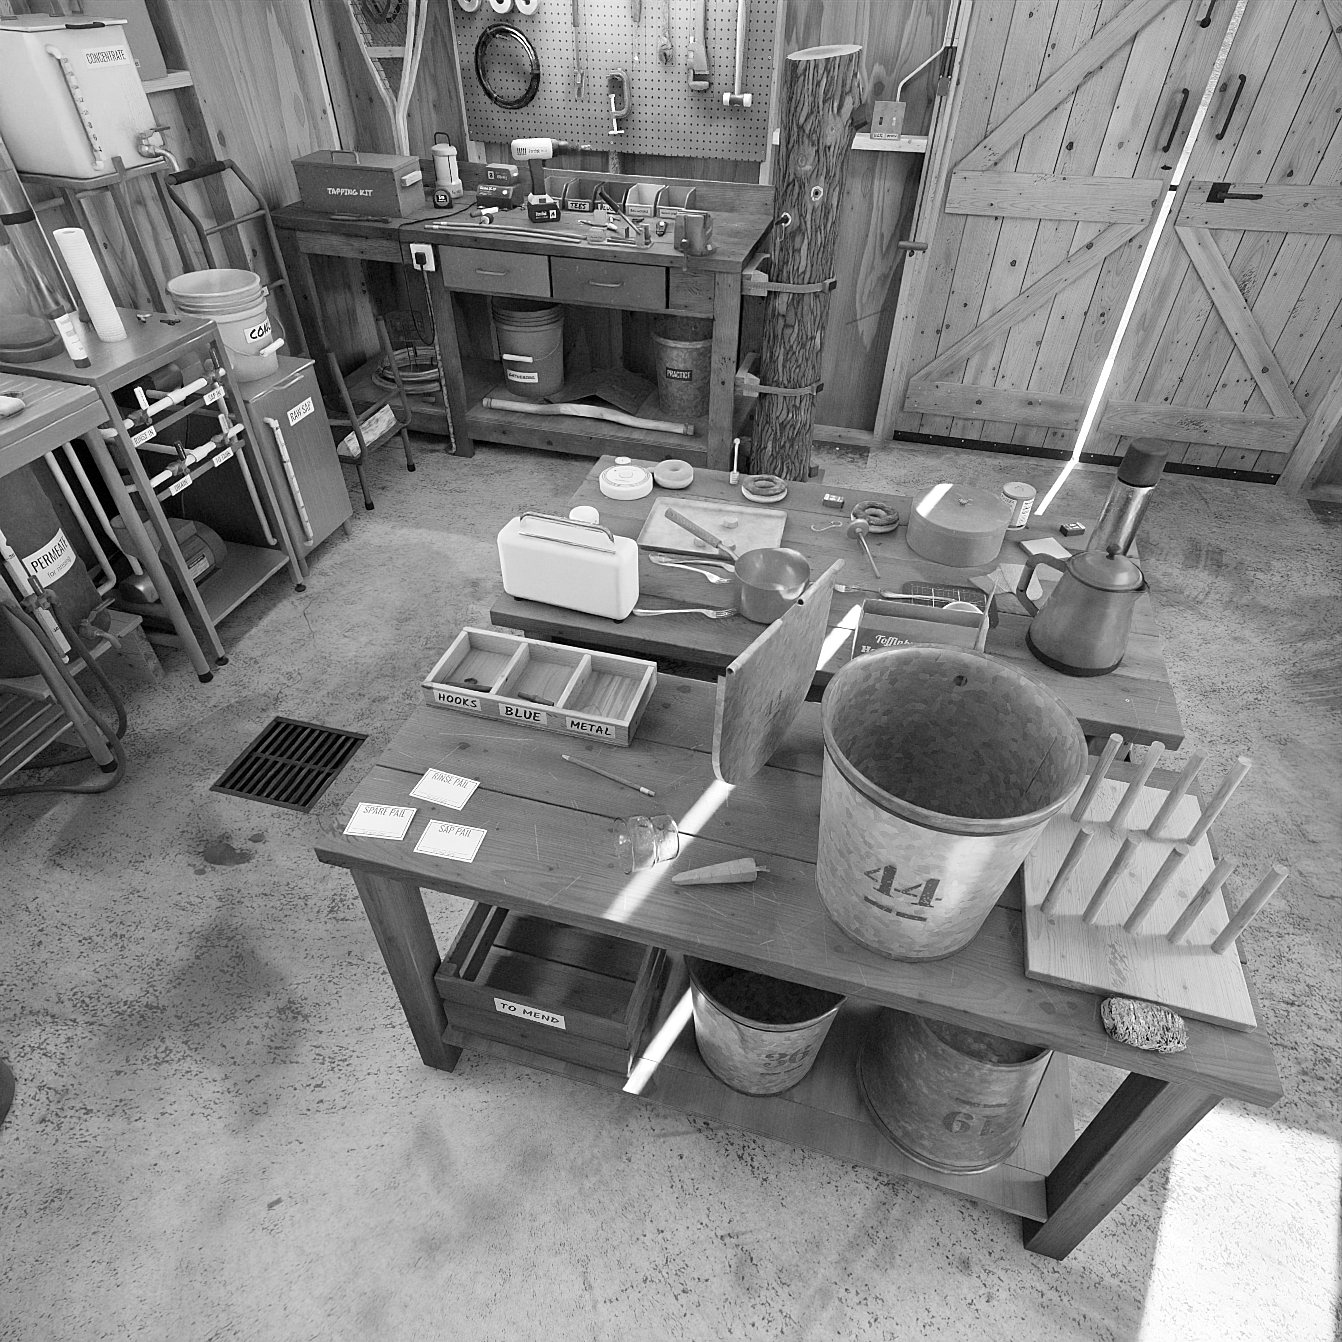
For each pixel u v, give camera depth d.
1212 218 3.080
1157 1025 1.025
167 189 2.765
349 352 4.082
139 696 2.549
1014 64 2.972
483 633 1.553
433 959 1.518
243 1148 1.614
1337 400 3.307
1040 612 1.535
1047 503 3.480
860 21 2.999
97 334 2.285
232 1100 1.678
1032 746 1.073
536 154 3.100
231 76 3.158
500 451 3.784
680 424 3.451
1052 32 2.896
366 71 3.524
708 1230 1.518
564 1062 1.585
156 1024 1.793
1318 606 2.955
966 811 1.209
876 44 3.026
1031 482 3.614
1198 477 3.643
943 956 1.116
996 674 1.086
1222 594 3.005
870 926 1.094
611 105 3.260
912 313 3.533
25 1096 1.686
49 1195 1.558
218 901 2.017
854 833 1.004
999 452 3.812
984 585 1.712
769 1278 1.466
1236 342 3.299
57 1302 1.441
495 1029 1.570
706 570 1.751
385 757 1.384
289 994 1.843
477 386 3.822
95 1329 1.414
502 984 1.689
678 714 1.468
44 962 1.899
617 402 3.609
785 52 3.108
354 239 3.244
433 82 3.481
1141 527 3.343
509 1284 1.457
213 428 2.689
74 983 1.861
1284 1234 1.533
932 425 3.817
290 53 3.412
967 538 1.723
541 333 3.558
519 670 1.517
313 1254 1.488
